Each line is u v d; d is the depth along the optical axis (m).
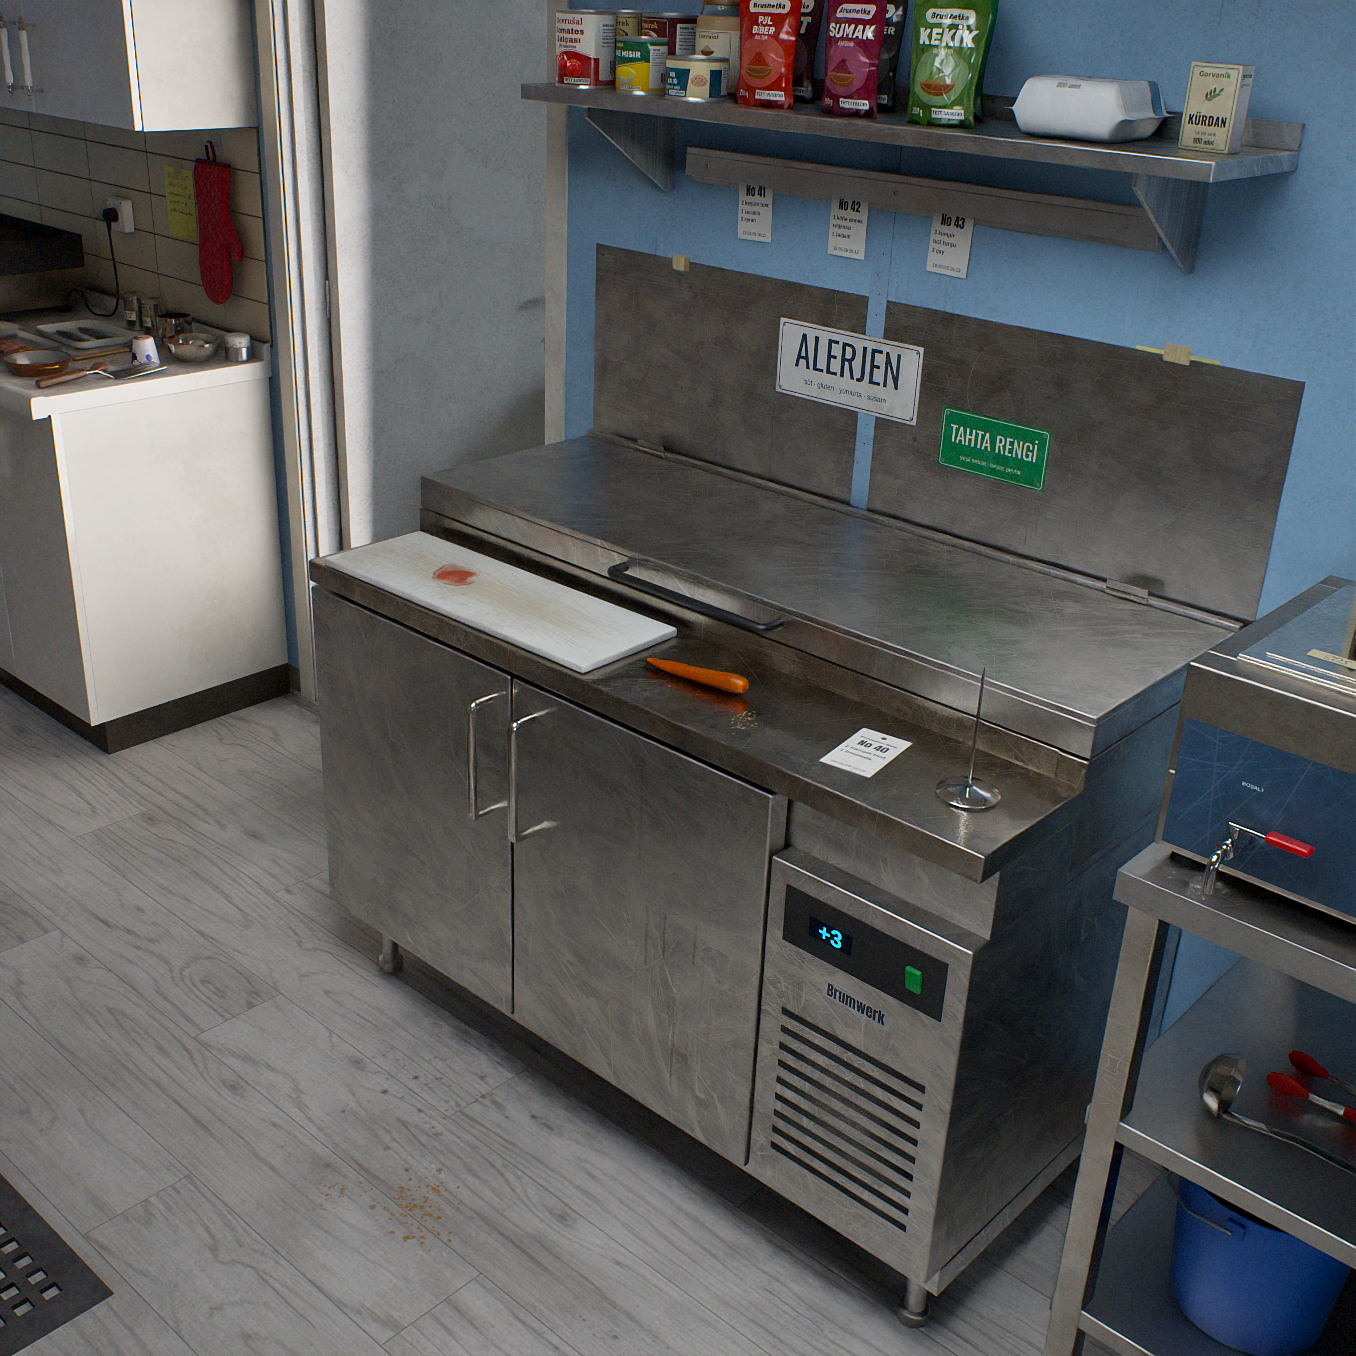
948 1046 1.973
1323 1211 1.802
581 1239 2.409
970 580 2.407
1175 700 2.158
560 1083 2.744
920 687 2.149
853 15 2.205
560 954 2.483
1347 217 2.024
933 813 1.934
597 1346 2.223
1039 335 2.371
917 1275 2.134
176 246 3.932
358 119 3.602
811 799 2.007
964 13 2.100
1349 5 1.951
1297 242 2.075
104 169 4.063
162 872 3.319
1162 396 2.265
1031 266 2.350
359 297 3.759
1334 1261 1.920
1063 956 2.136
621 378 3.005
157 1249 2.356
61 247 4.089
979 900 1.923
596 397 3.066
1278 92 2.038
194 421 3.683
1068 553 2.444
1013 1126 2.196
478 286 4.008
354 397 3.841
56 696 3.821
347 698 2.698
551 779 2.369
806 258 2.628
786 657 2.300
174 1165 2.520
